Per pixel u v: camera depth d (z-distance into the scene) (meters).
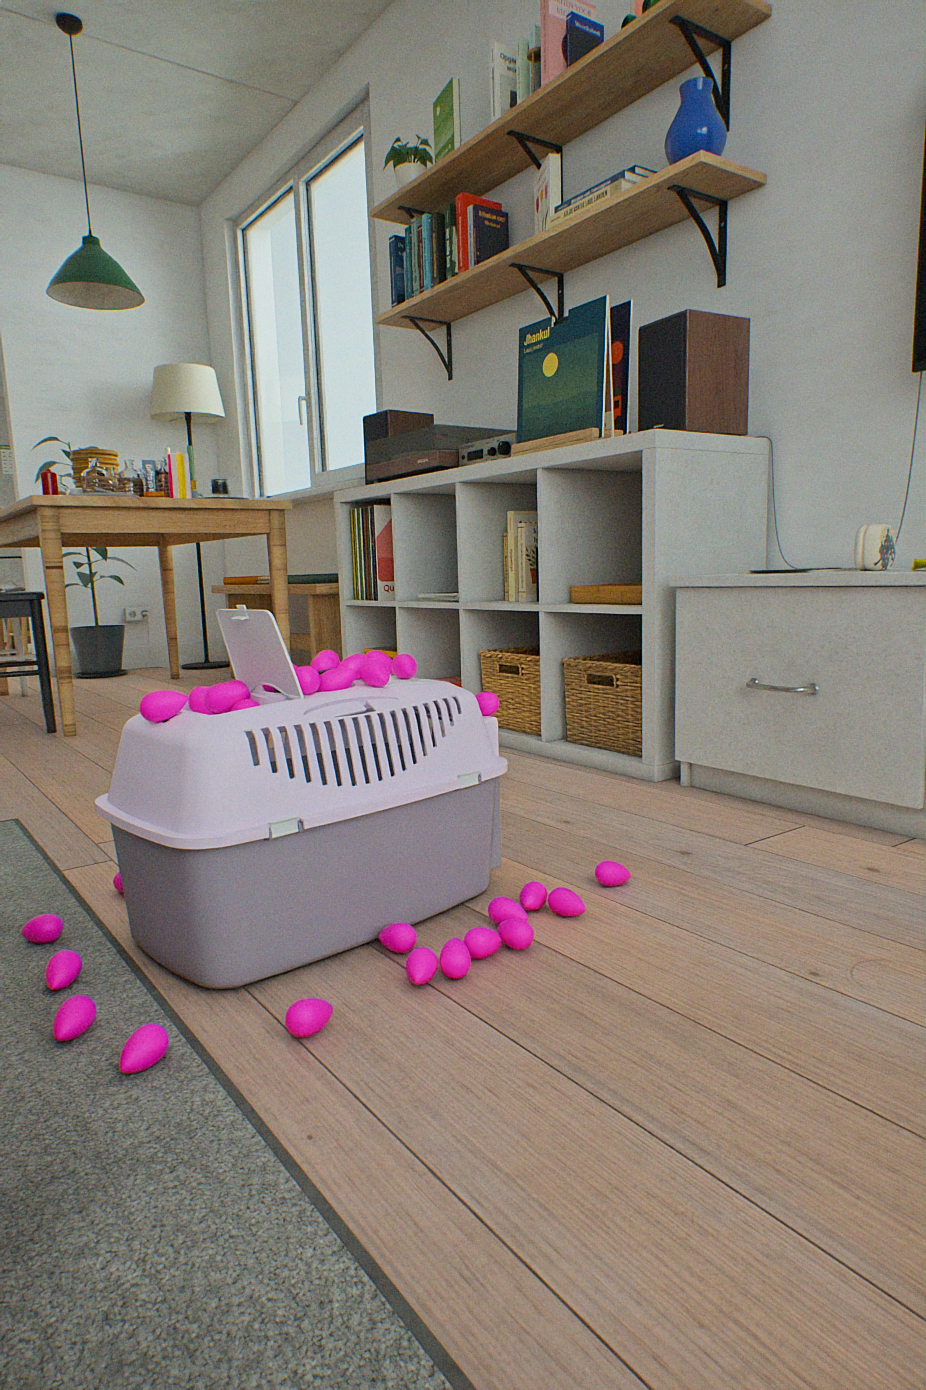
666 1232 0.651
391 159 2.914
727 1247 0.635
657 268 2.303
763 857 1.451
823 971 1.048
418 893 1.196
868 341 1.873
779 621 1.660
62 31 3.248
